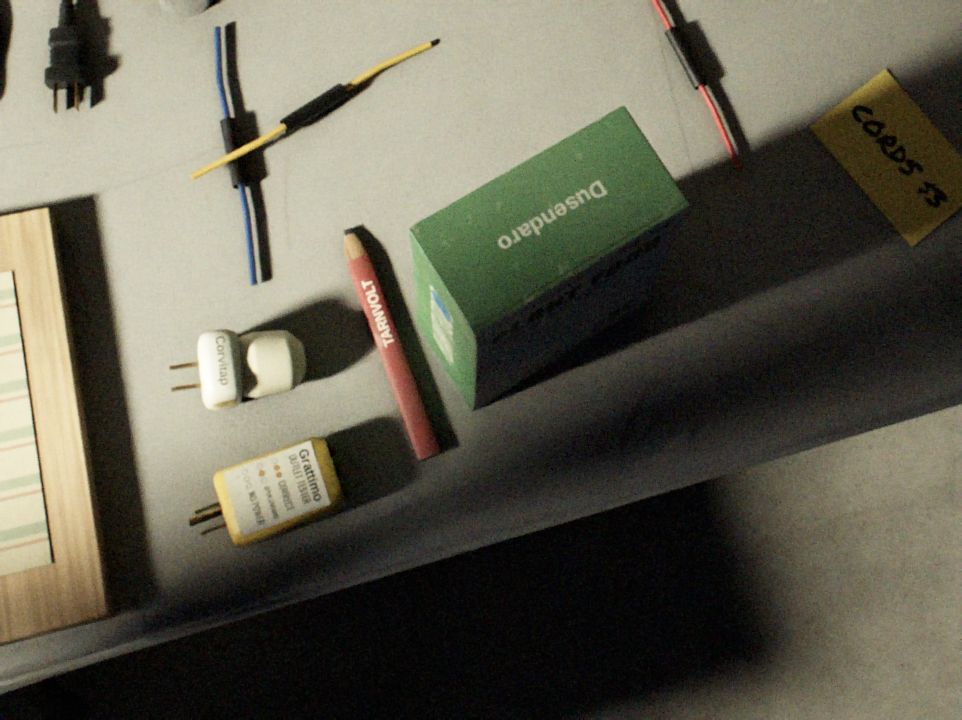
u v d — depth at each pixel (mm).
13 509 923
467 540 987
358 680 1628
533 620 1677
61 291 970
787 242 1082
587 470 1008
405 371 1000
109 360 978
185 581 945
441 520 982
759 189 1091
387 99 1064
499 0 1102
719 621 1711
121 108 1031
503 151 1067
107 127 1025
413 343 1014
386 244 1032
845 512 1774
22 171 1006
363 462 985
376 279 1016
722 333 1053
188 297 999
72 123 1022
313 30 1071
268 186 1031
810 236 1086
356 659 1634
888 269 1088
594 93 1092
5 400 942
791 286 1072
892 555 1767
